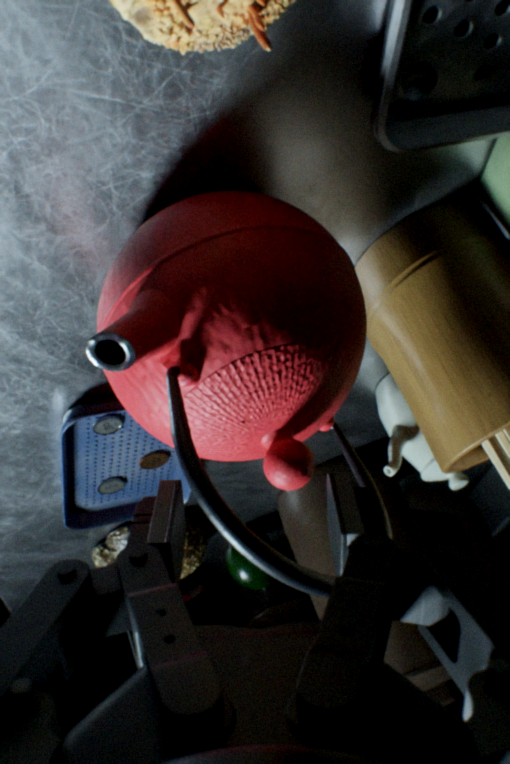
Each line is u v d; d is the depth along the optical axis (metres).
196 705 0.129
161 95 0.287
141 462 0.529
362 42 0.298
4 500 0.516
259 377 0.283
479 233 0.393
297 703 0.133
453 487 0.523
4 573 0.622
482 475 0.862
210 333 0.277
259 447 0.311
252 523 0.724
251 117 0.312
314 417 0.309
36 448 0.473
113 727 0.134
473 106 0.339
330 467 0.651
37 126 0.279
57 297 0.364
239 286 0.277
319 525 0.632
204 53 0.278
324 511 0.633
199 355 0.279
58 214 0.320
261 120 0.315
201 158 0.322
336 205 0.378
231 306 0.276
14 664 0.149
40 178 0.300
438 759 0.125
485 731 0.137
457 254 0.383
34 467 0.492
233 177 0.338
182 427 0.252
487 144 0.377
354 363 0.313
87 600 0.177
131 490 0.567
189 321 0.278
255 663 0.149
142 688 0.144
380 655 0.168
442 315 0.375
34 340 0.384
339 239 0.403
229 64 0.286
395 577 0.180
